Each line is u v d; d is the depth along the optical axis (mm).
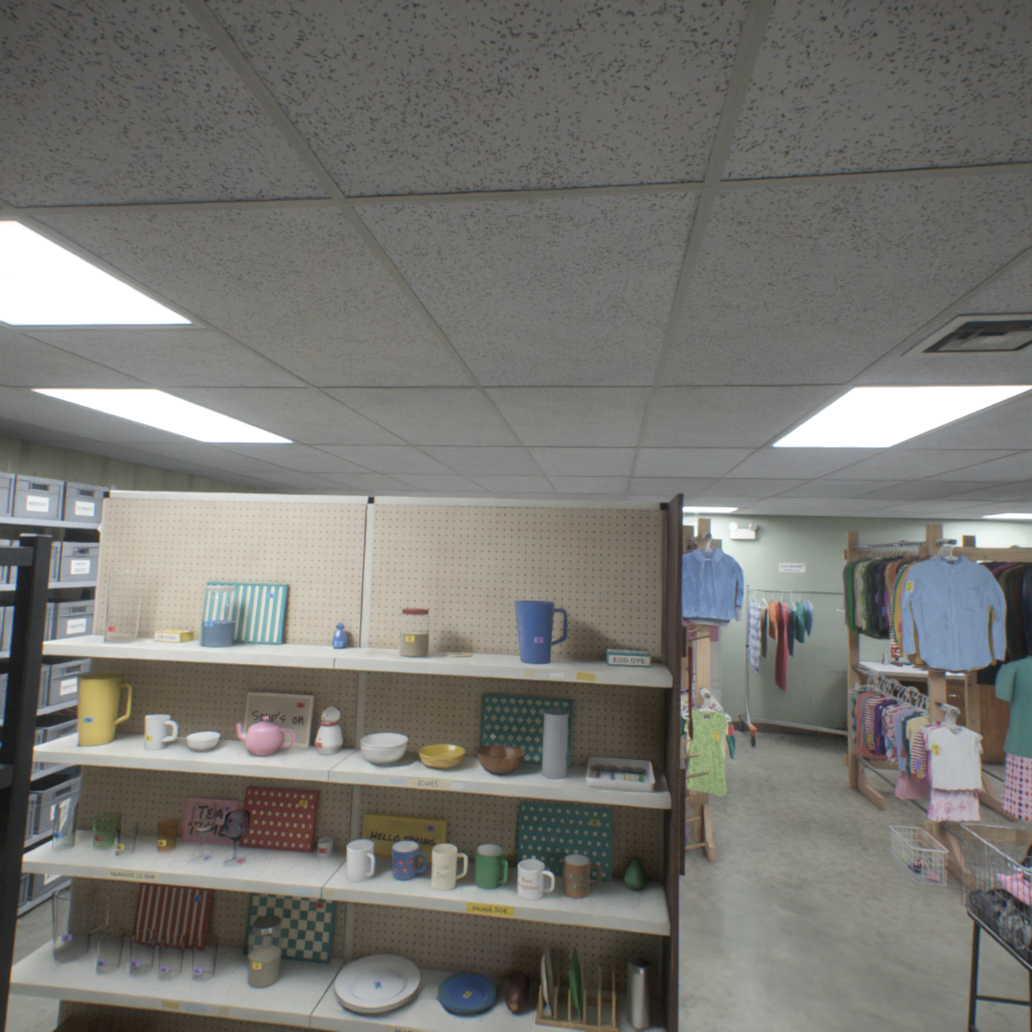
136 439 3751
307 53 816
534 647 2070
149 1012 2332
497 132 948
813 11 734
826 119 904
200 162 1050
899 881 4058
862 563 5188
